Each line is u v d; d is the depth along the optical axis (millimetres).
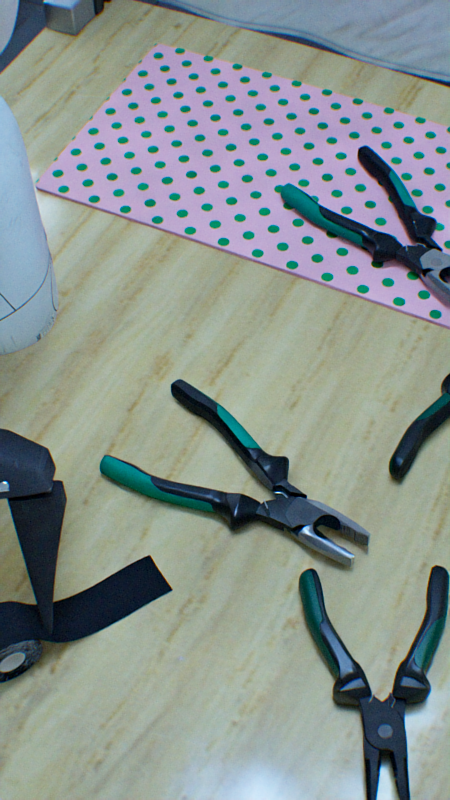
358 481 904
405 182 1087
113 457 901
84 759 779
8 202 635
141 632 834
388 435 928
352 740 784
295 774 771
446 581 830
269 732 789
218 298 1013
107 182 1094
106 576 861
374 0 1136
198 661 820
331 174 1094
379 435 928
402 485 901
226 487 903
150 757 779
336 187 1084
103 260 1042
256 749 782
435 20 1129
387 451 920
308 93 1164
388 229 1052
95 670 817
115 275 1031
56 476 912
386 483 903
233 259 1039
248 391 956
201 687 809
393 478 905
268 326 994
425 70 1178
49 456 763
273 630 833
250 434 931
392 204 1070
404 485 901
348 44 1193
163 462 918
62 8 1211
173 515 890
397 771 754
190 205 1074
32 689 809
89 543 877
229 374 966
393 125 1134
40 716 797
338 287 1013
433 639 804
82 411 947
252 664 818
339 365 969
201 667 818
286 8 1202
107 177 1098
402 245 1020
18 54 1224
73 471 914
